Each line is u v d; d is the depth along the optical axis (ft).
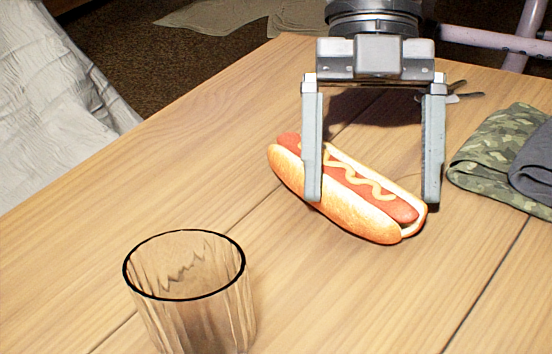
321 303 1.589
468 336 1.477
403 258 1.694
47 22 3.167
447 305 1.557
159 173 2.051
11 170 3.157
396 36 1.599
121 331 1.553
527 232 1.739
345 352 1.466
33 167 3.214
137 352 1.499
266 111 2.302
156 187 1.995
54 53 3.192
